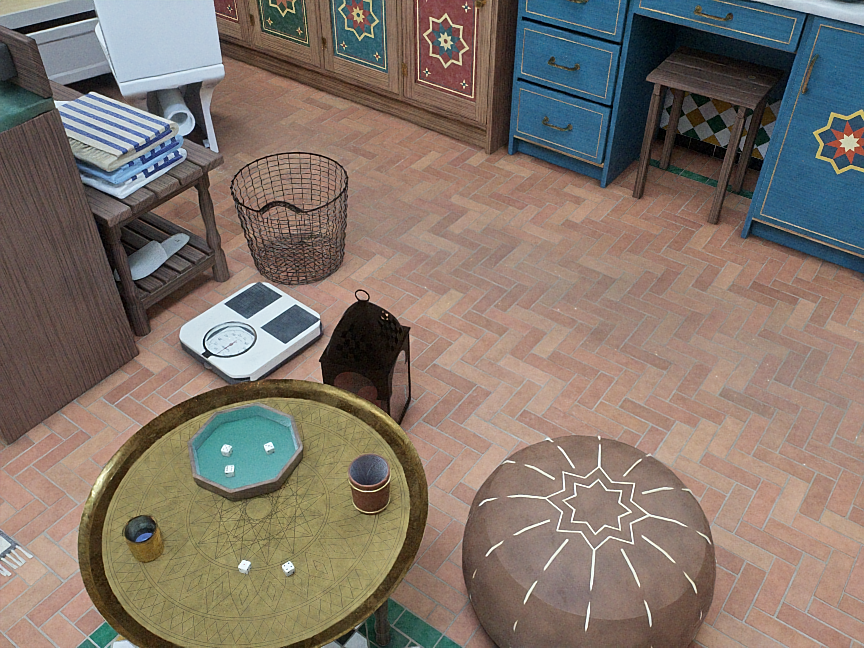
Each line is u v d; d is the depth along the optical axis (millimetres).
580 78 2812
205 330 2358
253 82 3670
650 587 1490
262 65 3762
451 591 1815
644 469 1678
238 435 1571
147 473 1514
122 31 2670
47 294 2035
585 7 2659
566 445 1732
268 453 1531
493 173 3105
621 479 1650
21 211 1887
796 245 2734
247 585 1344
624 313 2507
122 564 1373
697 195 2989
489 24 2875
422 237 2798
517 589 1521
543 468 1675
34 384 2113
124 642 1728
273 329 2358
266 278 2634
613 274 2648
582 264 2688
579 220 2872
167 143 2228
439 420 2186
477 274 2648
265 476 1499
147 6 2656
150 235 2593
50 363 2127
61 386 2187
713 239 2790
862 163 2405
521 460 1710
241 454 1537
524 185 3040
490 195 2990
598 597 1477
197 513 1448
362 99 3495
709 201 2960
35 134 1839
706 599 1560
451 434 2150
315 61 3497
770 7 2323
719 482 2035
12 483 2034
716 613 1776
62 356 2150
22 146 1825
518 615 1523
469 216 2891
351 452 1550
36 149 1856
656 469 1687
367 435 1581
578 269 2667
